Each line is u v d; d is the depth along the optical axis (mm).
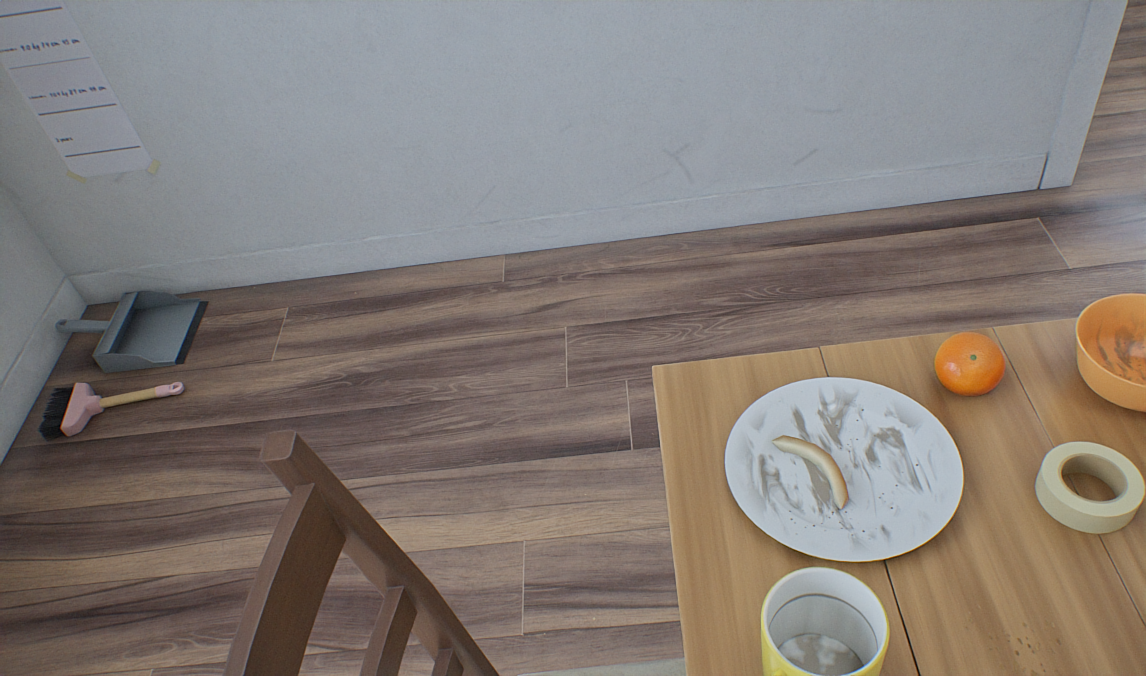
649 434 1812
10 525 1864
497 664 1506
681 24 1880
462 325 2118
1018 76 1989
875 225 2178
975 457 782
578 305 2115
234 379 2090
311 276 2320
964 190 2188
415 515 1746
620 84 1974
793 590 632
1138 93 2421
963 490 760
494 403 1928
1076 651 653
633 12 1859
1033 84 2004
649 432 1816
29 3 1808
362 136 2047
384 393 1993
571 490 1739
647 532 1650
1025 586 693
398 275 2285
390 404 1967
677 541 762
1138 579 685
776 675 583
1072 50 1948
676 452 829
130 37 1865
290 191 2147
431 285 2239
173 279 2313
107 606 1691
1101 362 832
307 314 2222
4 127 2004
